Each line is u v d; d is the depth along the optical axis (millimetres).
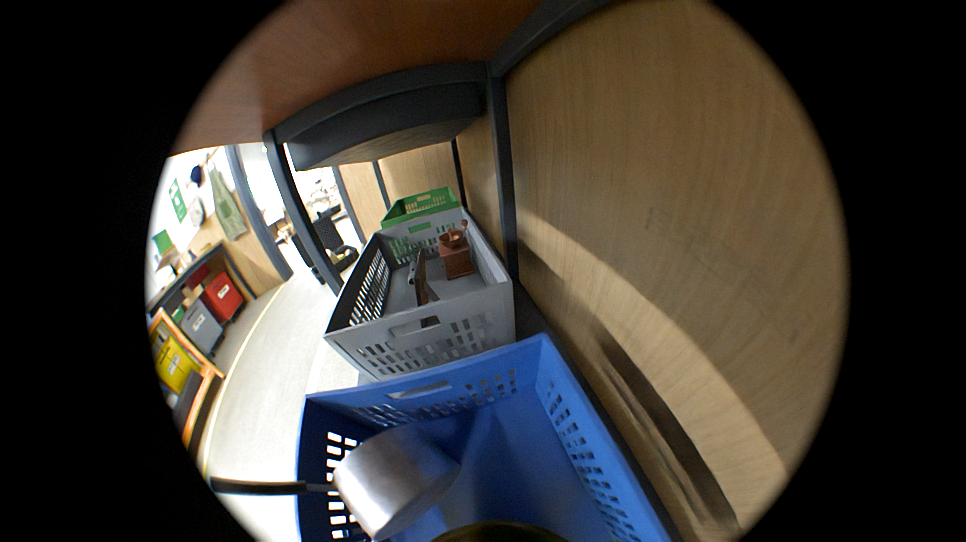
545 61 219
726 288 116
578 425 189
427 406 273
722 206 101
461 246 672
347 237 2037
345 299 385
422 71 250
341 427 213
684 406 172
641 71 103
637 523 66
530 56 241
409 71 240
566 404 215
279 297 1141
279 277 1311
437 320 556
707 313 143
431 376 218
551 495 198
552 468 238
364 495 100
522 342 243
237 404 315
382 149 617
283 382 518
